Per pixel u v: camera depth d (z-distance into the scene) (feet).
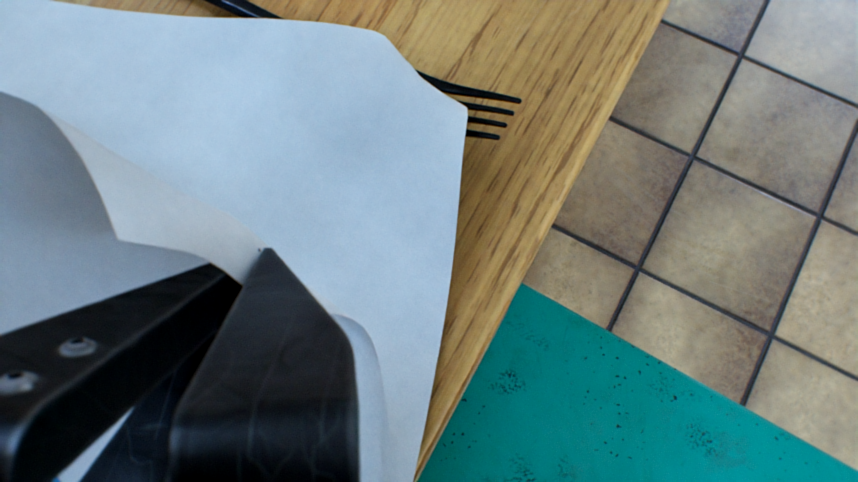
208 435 0.233
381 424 0.555
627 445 1.057
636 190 3.422
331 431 0.234
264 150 0.829
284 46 0.843
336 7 0.903
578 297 3.261
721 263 3.300
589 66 0.870
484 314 0.775
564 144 0.837
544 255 3.327
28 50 0.881
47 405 0.247
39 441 0.244
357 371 0.557
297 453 0.232
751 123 3.522
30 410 0.241
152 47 0.880
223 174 0.827
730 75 3.617
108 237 0.528
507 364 1.098
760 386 3.121
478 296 0.782
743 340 3.186
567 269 3.304
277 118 0.832
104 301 0.353
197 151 0.837
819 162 3.451
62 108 0.853
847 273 3.274
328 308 0.517
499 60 0.875
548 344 1.107
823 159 3.455
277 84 0.838
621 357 1.099
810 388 3.115
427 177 0.770
